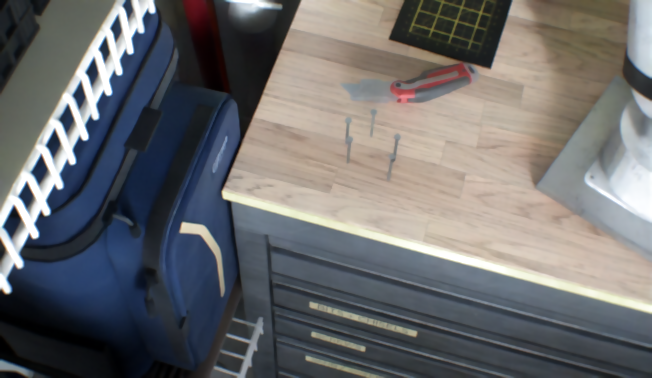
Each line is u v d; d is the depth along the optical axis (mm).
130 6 891
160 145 912
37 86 452
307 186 1005
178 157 903
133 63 872
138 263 887
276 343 1391
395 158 1015
